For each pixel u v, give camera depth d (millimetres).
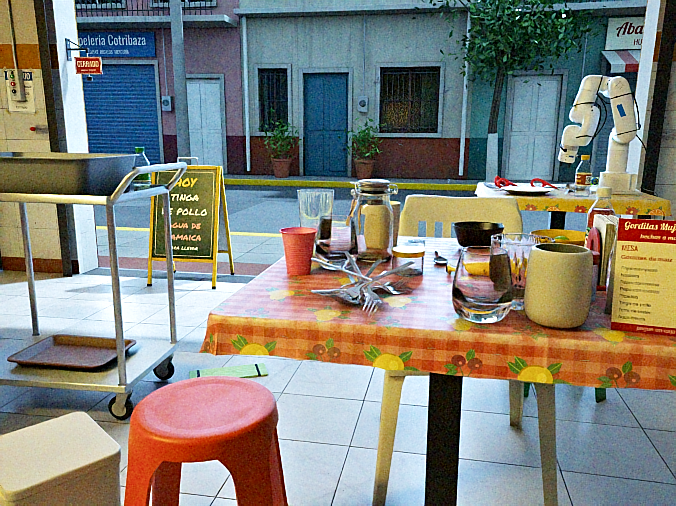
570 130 2511
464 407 2128
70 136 3886
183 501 1583
